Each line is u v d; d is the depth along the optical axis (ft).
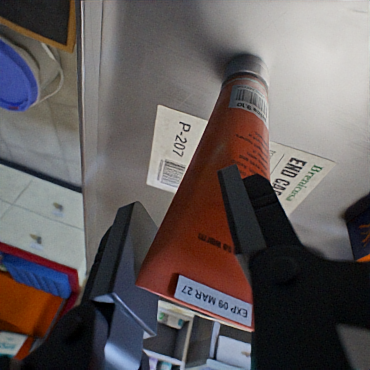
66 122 4.873
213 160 0.333
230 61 0.554
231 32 0.513
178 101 0.651
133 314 0.212
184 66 0.584
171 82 0.618
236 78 0.471
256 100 0.429
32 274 4.860
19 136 5.467
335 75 0.526
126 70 0.622
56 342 0.175
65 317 0.190
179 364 4.865
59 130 5.068
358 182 0.708
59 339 0.176
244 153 0.352
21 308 5.448
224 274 0.266
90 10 0.485
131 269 0.233
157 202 0.984
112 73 0.635
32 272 4.802
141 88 0.648
